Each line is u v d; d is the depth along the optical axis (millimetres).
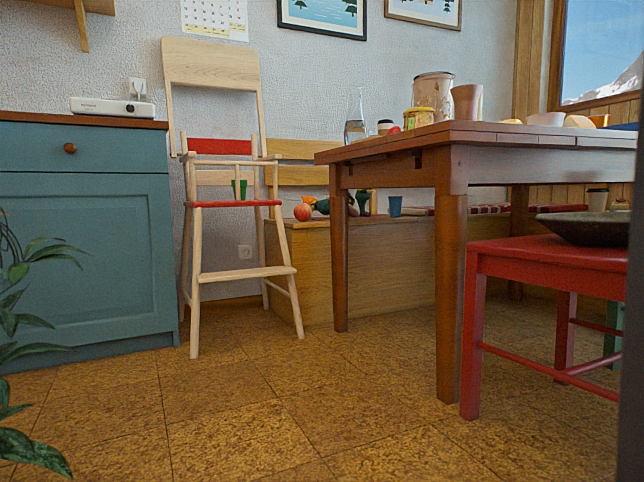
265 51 1999
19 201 1317
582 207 2203
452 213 1048
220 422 1053
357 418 1058
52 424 1070
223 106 1940
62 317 1396
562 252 817
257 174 1885
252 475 854
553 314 1913
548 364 1370
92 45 1698
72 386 1279
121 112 1424
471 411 1034
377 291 1940
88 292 1418
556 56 2515
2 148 1281
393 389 1210
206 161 1519
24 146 1303
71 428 1048
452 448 932
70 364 1447
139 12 1757
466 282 1014
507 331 1691
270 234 1990
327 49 2136
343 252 1667
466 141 992
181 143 1752
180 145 1876
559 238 1050
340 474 852
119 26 1731
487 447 934
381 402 1136
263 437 984
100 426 1052
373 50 2251
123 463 905
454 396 1124
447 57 2468
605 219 816
